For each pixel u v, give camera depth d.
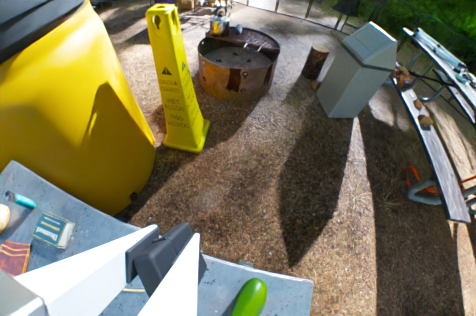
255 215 1.081
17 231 0.269
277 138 1.436
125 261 0.067
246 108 1.599
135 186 1.016
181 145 1.269
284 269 0.908
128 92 0.860
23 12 0.262
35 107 0.377
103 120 0.650
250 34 1.694
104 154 0.705
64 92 0.448
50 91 0.403
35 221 0.290
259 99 1.683
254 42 1.579
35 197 0.319
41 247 0.265
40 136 0.422
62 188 0.586
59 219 0.285
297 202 1.146
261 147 1.374
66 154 0.532
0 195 0.302
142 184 1.085
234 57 1.803
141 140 1.003
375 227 1.061
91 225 0.311
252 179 1.219
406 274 0.868
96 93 0.582
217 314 0.253
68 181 0.591
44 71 0.372
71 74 0.454
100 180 0.738
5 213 0.270
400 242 0.996
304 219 1.083
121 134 0.788
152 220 1.004
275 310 0.261
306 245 0.990
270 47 1.544
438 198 1.112
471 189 0.871
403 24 3.624
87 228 0.306
